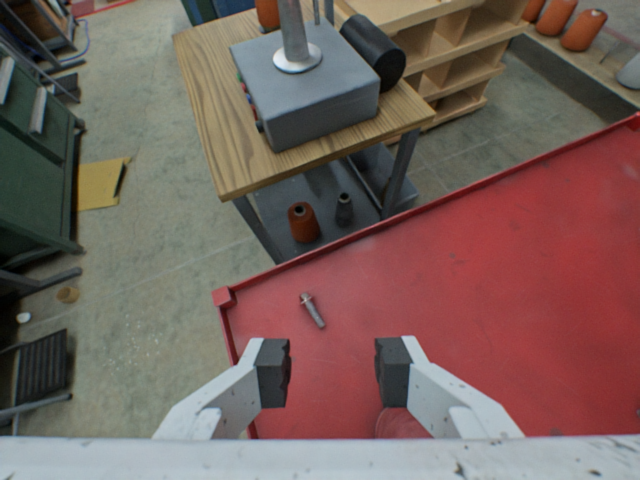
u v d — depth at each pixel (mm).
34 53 2297
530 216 384
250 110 587
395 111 548
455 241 377
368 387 305
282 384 85
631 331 308
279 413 301
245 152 531
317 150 517
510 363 304
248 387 78
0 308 1262
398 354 83
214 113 593
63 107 1699
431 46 1161
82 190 1610
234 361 315
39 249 1273
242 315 355
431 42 1175
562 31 1524
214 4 1469
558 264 350
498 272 352
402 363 79
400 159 665
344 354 323
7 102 1291
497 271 353
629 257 346
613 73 1333
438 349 317
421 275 359
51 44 2303
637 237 357
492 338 317
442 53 1132
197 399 66
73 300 1278
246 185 494
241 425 77
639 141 428
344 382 310
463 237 378
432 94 1314
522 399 288
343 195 927
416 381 77
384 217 932
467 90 1574
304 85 475
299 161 508
